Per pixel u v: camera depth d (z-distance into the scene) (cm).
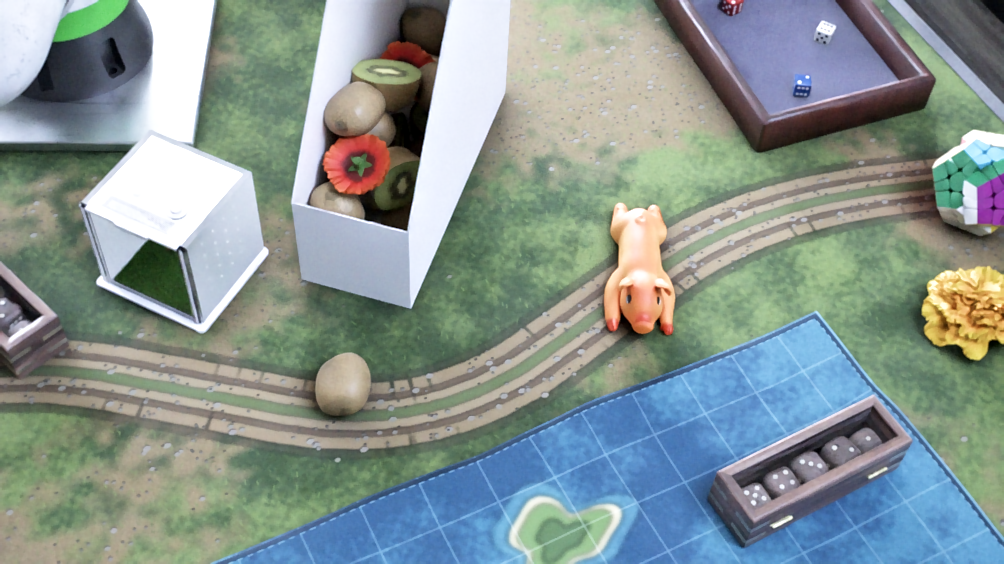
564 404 107.5
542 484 102.5
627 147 125.6
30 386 106.3
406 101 111.9
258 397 106.6
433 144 105.6
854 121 127.5
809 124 125.2
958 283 111.8
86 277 113.3
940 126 129.1
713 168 124.4
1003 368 111.5
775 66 132.1
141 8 128.4
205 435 104.2
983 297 111.8
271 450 103.7
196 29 131.2
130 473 101.9
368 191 115.7
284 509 100.5
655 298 110.2
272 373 108.1
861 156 126.2
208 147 123.3
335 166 108.8
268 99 127.5
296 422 105.3
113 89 125.4
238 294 112.9
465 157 119.1
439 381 108.3
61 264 114.1
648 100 129.6
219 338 110.0
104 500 100.4
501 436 105.3
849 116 126.6
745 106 125.3
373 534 99.1
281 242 116.6
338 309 112.4
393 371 108.7
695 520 101.2
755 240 119.1
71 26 119.1
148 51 127.8
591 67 132.2
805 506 99.8
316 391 104.3
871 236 120.0
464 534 99.6
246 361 108.7
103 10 120.2
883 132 128.3
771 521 98.2
